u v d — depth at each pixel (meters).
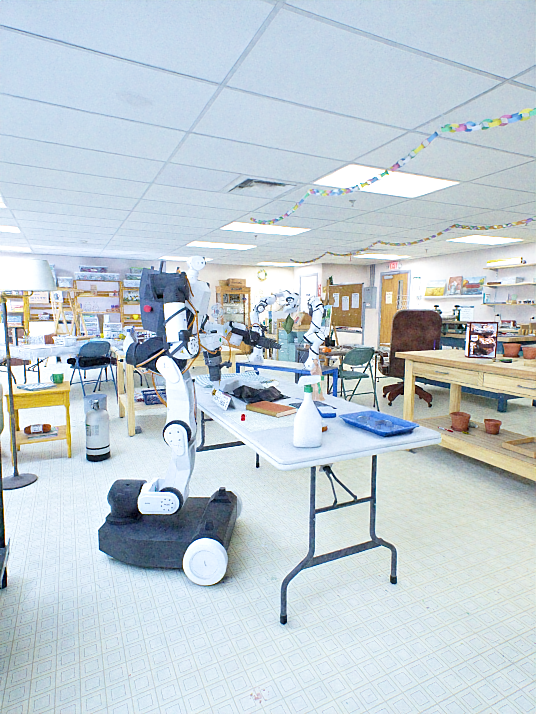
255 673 1.478
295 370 4.704
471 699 1.401
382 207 4.581
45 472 3.210
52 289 3.104
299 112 2.355
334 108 2.309
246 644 1.598
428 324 4.989
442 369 3.307
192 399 2.155
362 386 6.642
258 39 1.727
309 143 2.792
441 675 1.483
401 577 1.989
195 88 2.110
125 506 2.125
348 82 2.044
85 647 1.592
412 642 1.617
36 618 1.739
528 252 7.248
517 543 2.291
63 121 2.512
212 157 3.058
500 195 4.127
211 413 2.126
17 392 3.301
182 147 2.877
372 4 1.542
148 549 1.981
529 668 1.523
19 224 5.753
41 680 1.464
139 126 2.556
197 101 2.240
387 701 1.385
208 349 1.939
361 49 1.796
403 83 2.060
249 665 1.509
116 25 1.666
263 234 6.292
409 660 1.539
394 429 1.765
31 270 3.002
